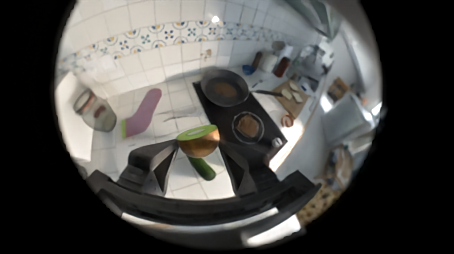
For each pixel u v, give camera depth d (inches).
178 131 13.30
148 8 9.11
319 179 24.81
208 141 3.72
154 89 17.51
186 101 17.28
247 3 15.15
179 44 15.77
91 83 9.19
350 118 28.14
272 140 13.77
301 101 20.14
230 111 17.00
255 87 22.68
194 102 17.42
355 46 44.51
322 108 70.57
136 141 9.82
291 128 15.81
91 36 5.85
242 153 2.78
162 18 11.27
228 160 3.60
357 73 60.29
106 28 6.97
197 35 16.22
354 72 66.79
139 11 8.66
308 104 21.40
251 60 28.90
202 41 17.62
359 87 62.25
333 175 16.58
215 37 18.18
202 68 22.30
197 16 13.69
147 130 12.05
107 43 8.29
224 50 21.59
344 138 30.41
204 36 16.99
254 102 19.17
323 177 21.28
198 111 15.99
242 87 20.85
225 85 20.96
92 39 6.18
